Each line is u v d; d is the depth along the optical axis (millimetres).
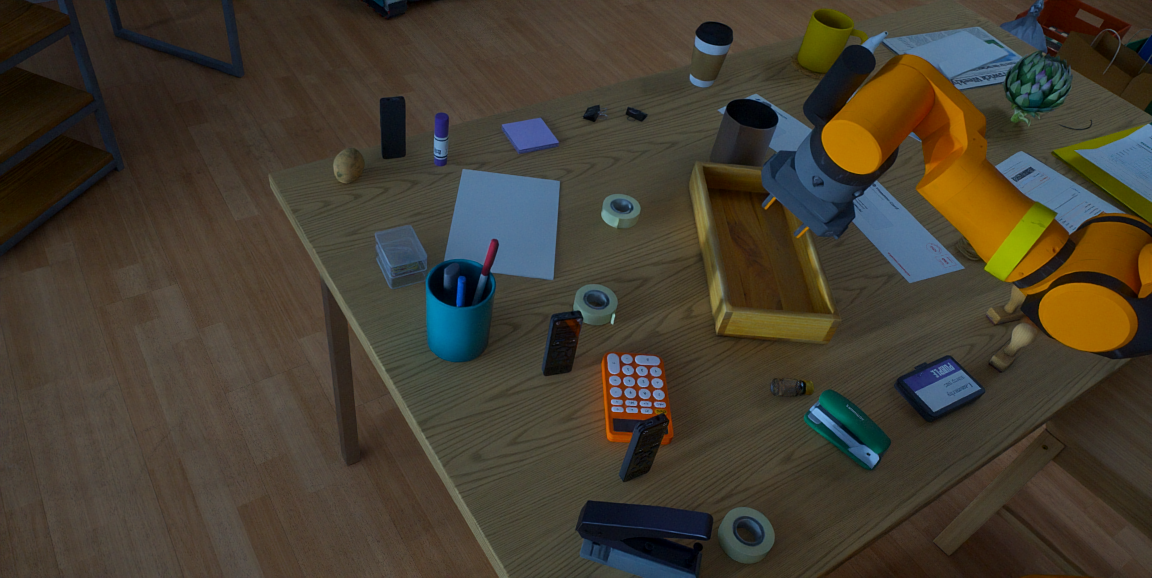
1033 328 1029
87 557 1488
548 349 938
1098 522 1790
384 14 2957
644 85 1455
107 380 1760
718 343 1044
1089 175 1407
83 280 1948
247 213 2174
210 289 1975
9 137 1894
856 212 1265
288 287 2008
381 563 1548
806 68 1549
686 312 1076
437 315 921
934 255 1214
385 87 2658
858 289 1145
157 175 2239
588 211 1196
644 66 2932
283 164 2331
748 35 3187
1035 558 1710
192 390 1768
